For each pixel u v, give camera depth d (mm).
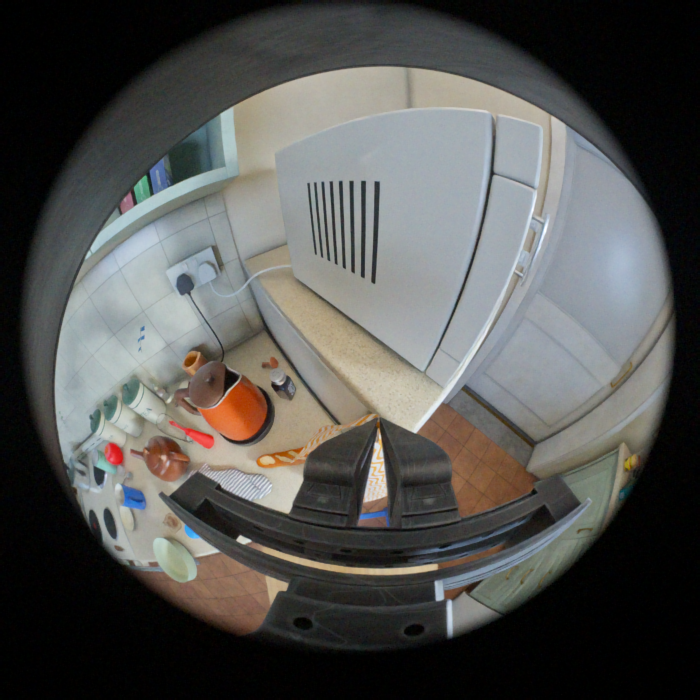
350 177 142
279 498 298
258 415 390
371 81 292
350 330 276
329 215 194
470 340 135
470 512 659
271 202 467
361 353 245
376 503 838
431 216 111
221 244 433
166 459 236
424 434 1164
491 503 655
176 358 482
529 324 789
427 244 126
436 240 119
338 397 299
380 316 217
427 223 117
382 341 239
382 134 93
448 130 61
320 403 528
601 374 349
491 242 87
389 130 87
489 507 637
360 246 184
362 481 77
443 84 249
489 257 93
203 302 480
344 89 295
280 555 219
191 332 491
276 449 390
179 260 365
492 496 694
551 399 730
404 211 125
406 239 139
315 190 186
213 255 408
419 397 196
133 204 113
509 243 78
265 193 437
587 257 337
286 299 338
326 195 179
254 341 657
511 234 74
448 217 102
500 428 1075
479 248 96
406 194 115
